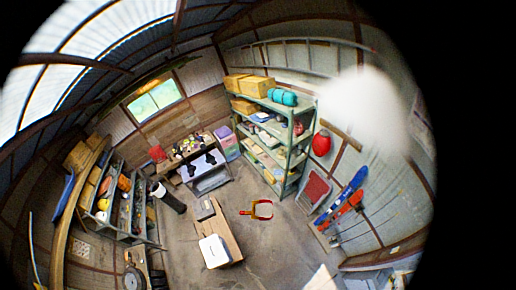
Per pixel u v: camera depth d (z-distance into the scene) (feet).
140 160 9.715
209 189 9.097
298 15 1.054
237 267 5.674
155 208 9.958
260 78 3.892
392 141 0.177
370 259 1.403
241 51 4.393
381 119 0.214
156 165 10.402
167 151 10.122
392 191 1.028
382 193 1.445
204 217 6.326
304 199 6.531
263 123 5.199
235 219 7.533
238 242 6.577
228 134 9.079
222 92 8.281
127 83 5.866
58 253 1.431
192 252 7.031
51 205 2.640
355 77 0.297
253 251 5.955
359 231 2.563
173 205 8.276
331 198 4.225
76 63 1.032
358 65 0.835
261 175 8.448
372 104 0.242
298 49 2.162
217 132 9.480
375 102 0.219
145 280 4.352
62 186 3.673
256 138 6.784
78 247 3.192
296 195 6.909
